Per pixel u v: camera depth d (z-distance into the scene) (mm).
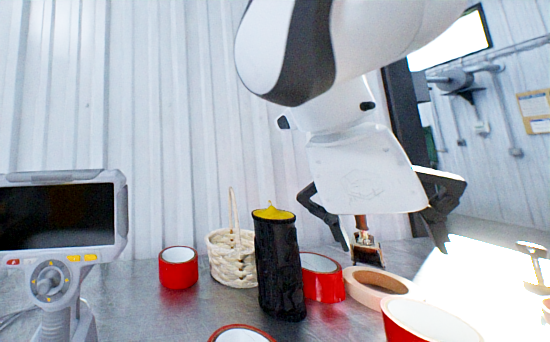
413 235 665
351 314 346
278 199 652
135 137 646
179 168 627
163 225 611
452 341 276
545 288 380
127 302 395
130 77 668
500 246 2407
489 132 3266
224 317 350
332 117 241
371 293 360
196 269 456
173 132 658
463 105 3538
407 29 148
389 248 573
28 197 233
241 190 640
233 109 679
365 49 147
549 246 2365
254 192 649
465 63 3508
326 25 128
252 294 405
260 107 673
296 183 658
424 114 4074
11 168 593
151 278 471
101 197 237
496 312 339
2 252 229
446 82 3424
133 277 477
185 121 646
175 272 433
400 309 307
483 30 3288
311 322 333
